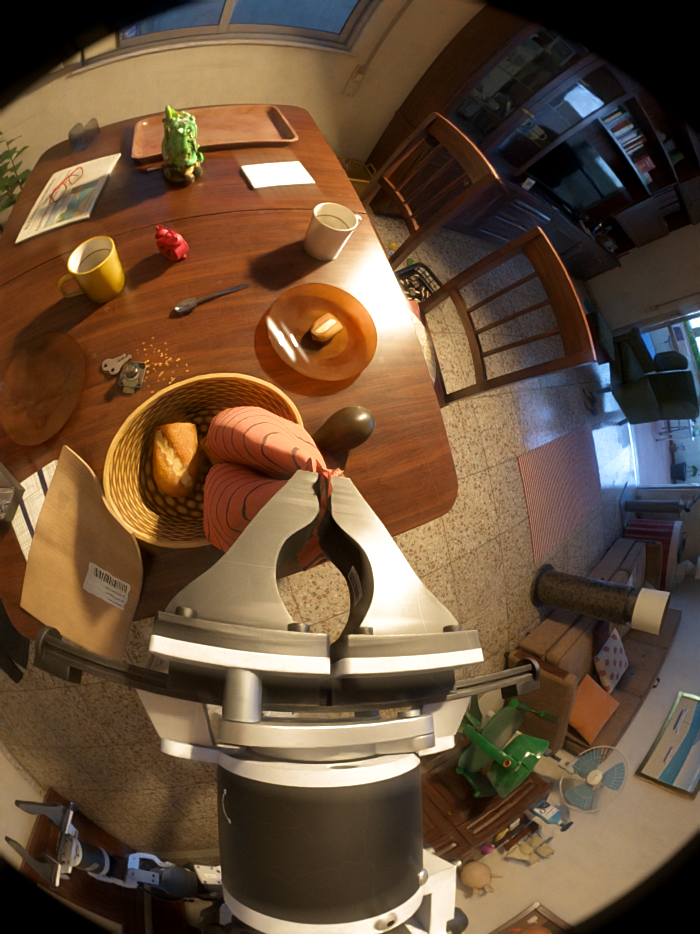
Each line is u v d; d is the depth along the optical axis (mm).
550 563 1817
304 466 130
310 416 473
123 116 389
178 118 220
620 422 2359
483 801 873
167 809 888
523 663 95
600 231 1454
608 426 2275
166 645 55
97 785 757
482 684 84
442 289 807
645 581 1874
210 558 418
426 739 56
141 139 317
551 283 535
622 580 1642
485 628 1585
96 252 292
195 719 58
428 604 91
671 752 524
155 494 389
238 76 417
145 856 139
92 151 272
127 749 886
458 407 1525
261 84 503
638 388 1732
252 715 52
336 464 486
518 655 1527
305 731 51
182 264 399
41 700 745
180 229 392
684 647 1197
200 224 405
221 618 71
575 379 2040
